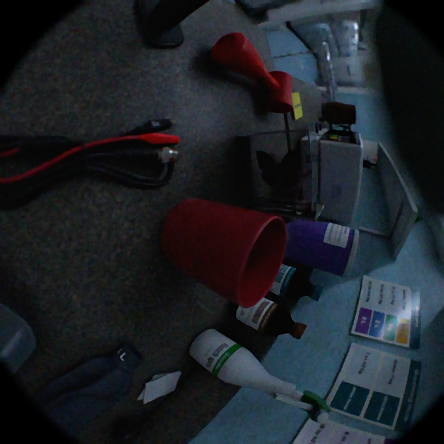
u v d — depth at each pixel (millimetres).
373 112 1223
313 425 136
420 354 146
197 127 165
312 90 503
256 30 175
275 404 194
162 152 126
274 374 248
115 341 130
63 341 80
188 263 139
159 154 125
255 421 171
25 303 55
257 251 188
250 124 235
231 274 112
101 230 113
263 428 156
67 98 59
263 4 855
